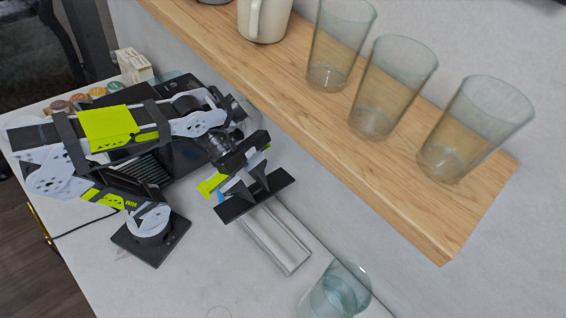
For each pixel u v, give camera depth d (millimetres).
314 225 888
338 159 370
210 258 825
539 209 431
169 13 504
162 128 551
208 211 906
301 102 421
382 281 777
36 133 471
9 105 1629
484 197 368
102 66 1968
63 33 1628
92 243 803
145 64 1028
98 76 2015
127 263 786
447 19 404
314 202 832
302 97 428
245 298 778
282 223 882
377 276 782
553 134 379
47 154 464
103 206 867
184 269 798
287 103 416
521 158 417
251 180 995
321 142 382
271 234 850
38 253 1609
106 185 559
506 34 367
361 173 362
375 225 697
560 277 454
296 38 517
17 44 1510
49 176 488
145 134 540
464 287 594
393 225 353
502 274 521
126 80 1174
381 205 352
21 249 1608
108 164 530
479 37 388
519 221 459
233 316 749
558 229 425
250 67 451
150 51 1152
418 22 431
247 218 859
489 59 391
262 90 424
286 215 937
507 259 501
